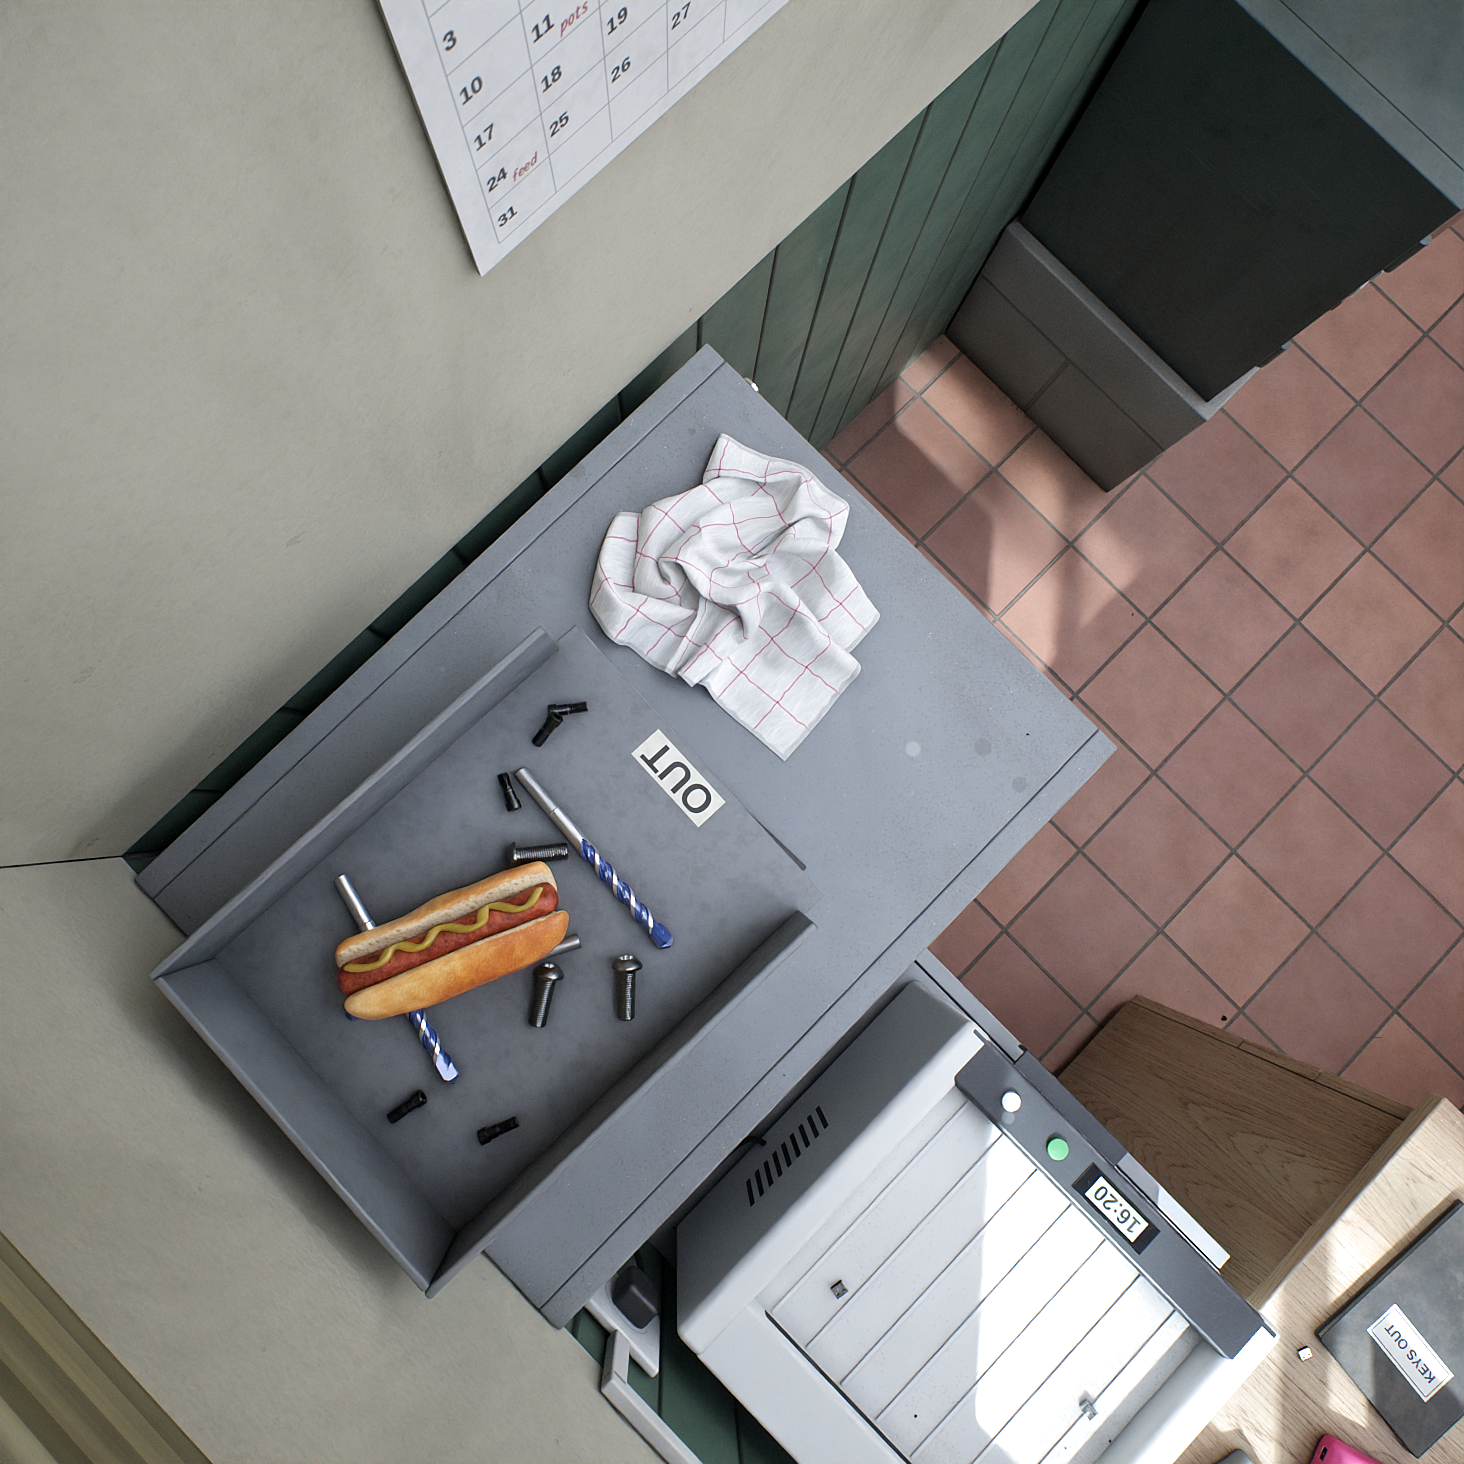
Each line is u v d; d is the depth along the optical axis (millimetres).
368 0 356
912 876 791
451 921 659
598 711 711
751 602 771
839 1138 880
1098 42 1148
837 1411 828
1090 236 1457
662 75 519
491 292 568
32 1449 106
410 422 612
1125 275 1462
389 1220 617
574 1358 745
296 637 727
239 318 430
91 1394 116
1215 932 1814
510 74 431
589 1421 694
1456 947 1825
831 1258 866
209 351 431
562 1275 754
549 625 801
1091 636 1859
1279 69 1068
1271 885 1825
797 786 795
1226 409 1911
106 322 378
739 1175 1006
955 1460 854
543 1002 677
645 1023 692
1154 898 1816
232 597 611
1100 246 1456
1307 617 1876
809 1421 827
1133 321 1520
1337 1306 1041
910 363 1889
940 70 835
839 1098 957
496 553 805
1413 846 1841
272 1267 560
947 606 813
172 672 626
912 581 814
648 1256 1020
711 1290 839
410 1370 585
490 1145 681
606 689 713
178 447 465
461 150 445
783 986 779
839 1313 860
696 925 699
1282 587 1880
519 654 638
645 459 817
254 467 523
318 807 781
